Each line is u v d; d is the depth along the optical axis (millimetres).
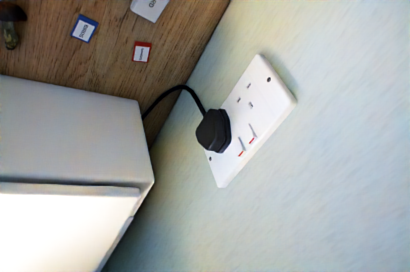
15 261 405
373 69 233
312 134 274
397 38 220
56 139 367
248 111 342
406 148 206
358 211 229
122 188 367
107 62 433
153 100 508
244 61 375
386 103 221
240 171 354
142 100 501
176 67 471
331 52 268
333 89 261
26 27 368
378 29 234
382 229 213
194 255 416
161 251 505
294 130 292
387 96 221
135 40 419
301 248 268
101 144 394
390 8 228
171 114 539
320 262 251
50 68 416
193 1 401
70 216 362
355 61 247
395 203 208
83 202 348
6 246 372
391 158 214
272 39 336
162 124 556
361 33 245
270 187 310
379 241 213
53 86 428
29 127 361
